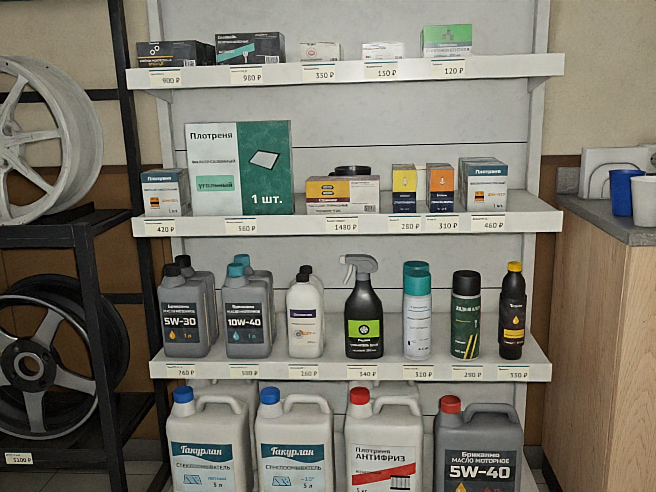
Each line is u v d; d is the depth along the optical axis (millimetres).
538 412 1712
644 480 1228
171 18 1467
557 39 1448
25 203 1666
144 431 1831
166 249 1669
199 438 1360
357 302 1304
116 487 1443
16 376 1513
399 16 1425
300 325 1327
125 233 1666
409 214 1217
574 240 1422
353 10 1429
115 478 1436
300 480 1372
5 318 1766
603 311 1243
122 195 1638
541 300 1624
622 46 1441
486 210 1226
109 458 1423
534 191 1485
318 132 1512
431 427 1707
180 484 1403
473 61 1187
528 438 1736
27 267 1717
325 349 1397
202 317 1349
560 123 1499
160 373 1358
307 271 1366
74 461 1434
